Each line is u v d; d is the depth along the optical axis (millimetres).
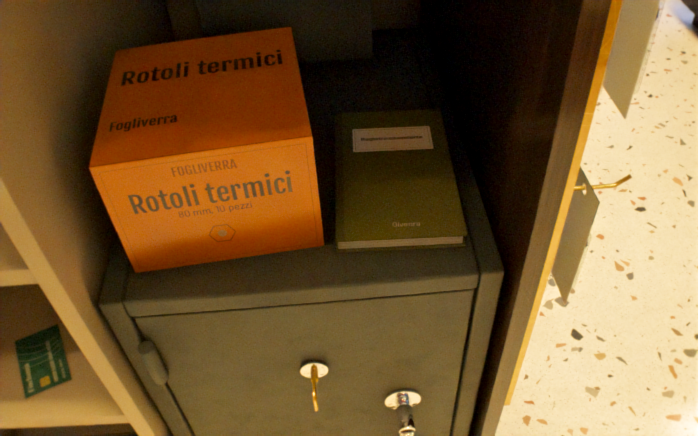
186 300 530
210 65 556
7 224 422
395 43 815
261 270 547
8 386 658
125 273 549
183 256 544
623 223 1299
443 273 539
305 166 496
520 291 528
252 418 694
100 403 643
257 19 738
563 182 440
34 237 434
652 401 1007
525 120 467
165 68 556
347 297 545
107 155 470
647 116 1563
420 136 648
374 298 554
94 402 644
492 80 550
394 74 762
